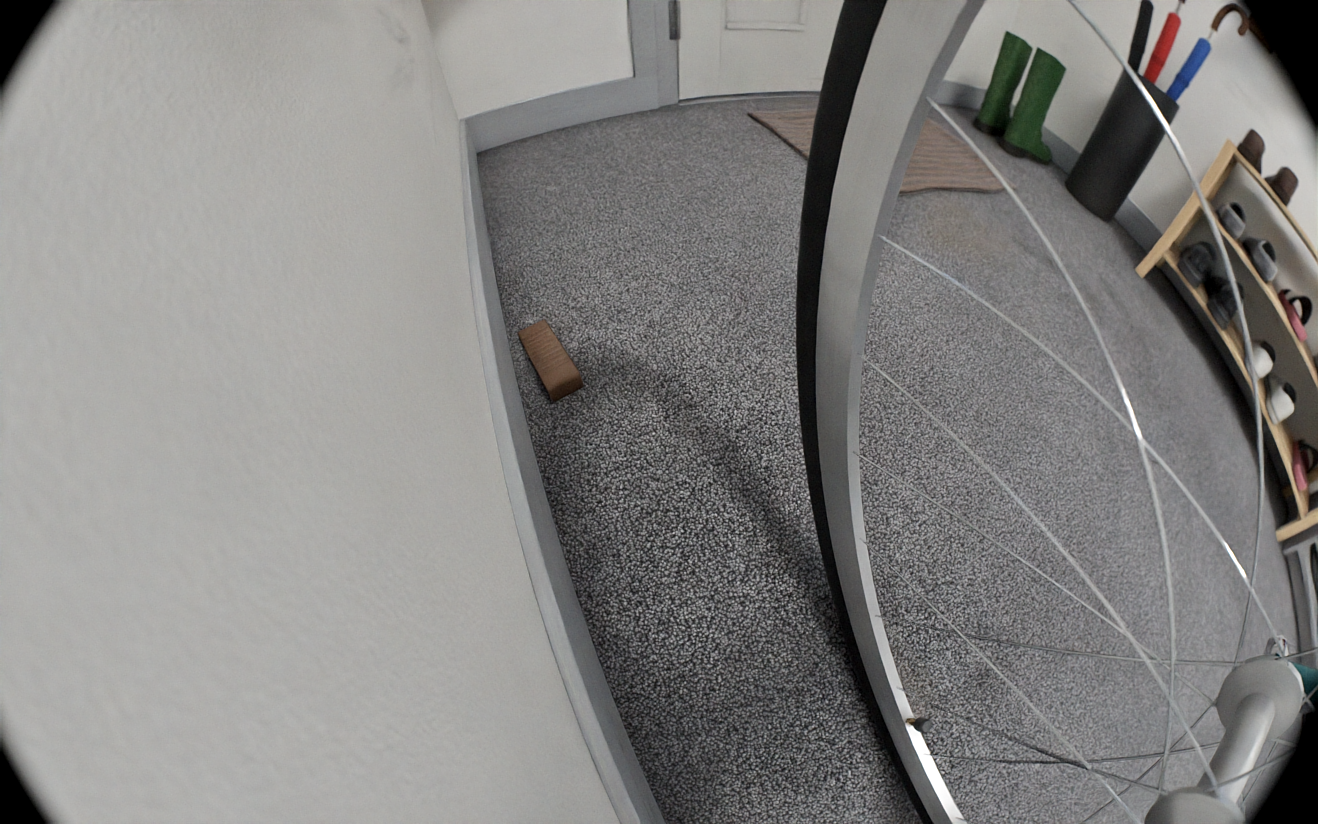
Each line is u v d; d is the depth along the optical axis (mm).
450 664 140
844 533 298
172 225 55
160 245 51
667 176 705
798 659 343
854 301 209
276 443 91
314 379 119
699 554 398
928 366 487
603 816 196
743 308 540
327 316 136
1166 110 330
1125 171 554
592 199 678
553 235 635
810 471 312
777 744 305
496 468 332
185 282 61
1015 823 206
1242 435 361
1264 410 276
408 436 187
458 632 160
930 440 439
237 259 83
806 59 833
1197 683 192
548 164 756
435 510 189
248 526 71
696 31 720
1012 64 658
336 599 94
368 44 210
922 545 383
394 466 162
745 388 483
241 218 85
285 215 111
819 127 161
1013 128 777
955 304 538
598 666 338
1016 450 423
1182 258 461
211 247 71
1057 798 205
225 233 77
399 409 185
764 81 878
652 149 761
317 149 137
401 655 113
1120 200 631
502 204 694
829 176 176
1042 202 717
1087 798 187
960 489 407
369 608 108
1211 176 270
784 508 415
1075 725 247
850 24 109
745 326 526
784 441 450
